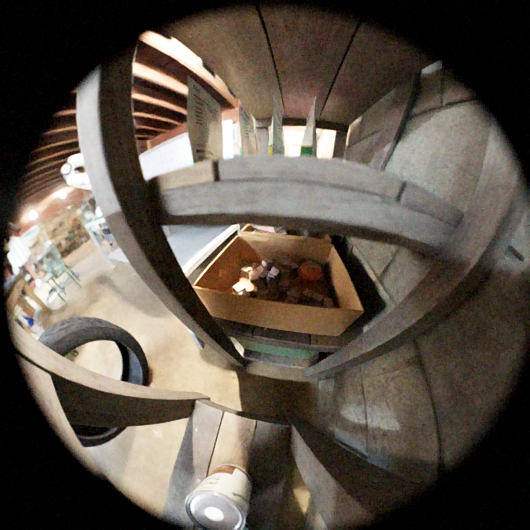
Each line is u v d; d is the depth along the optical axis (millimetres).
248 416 339
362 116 261
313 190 79
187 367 554
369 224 85
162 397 210
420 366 114
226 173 80
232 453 207
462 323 69
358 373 267
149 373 472
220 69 96
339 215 86
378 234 88
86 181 370
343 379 326
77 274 963
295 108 290
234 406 440
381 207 74
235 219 103
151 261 110
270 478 143
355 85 119
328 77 118
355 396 240
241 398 473
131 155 57
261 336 291
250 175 80
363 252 359
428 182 120
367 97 146
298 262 495
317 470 78
